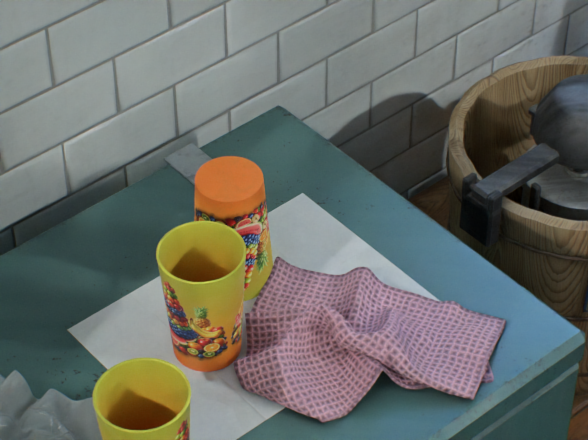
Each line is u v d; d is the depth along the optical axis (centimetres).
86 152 179.7
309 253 164.1
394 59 208.6
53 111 173.0
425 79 215.7
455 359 152.1
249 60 189.8
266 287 159.6
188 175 172.6
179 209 169.1
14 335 156.5
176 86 184.0
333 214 168.2
